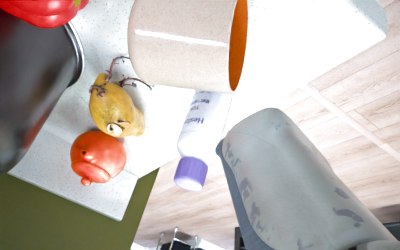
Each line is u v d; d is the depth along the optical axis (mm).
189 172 290
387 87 1472
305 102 1688
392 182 2078
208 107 317
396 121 1631
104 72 413
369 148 1859
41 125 371
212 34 231
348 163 2033
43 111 357
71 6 256
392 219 2482
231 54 306
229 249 4344
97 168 506
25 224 551
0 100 294
